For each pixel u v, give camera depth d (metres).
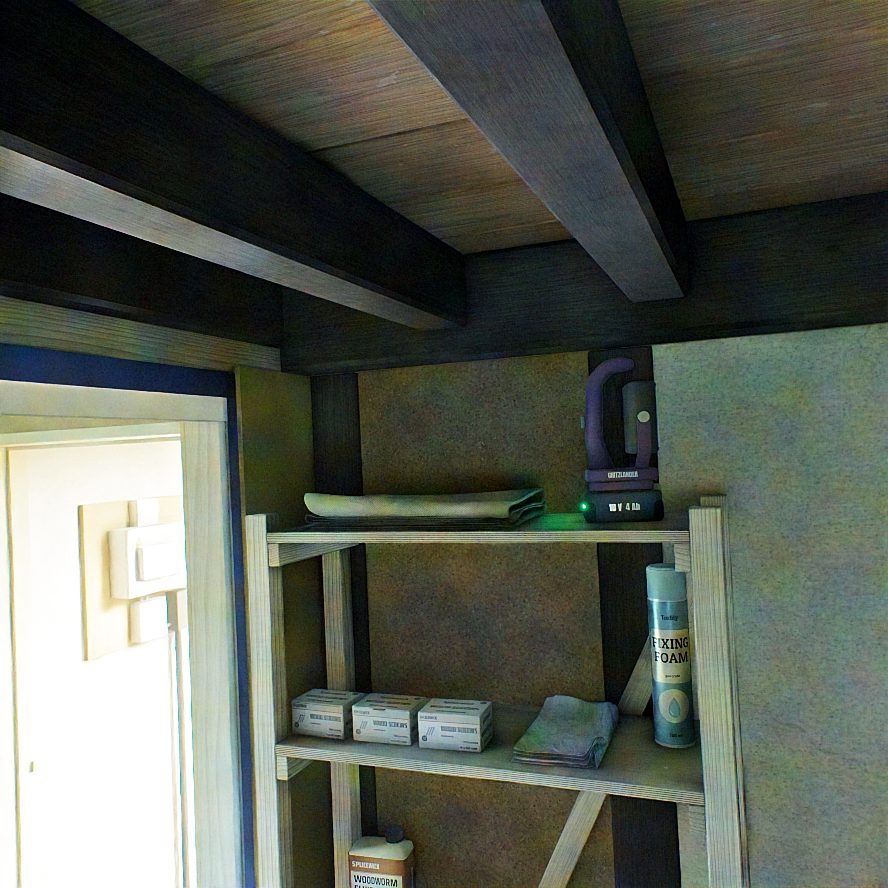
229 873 1.446
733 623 1.339
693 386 1.435
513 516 1.283
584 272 1.400
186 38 0.704
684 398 1.441
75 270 1.128
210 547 1.459
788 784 1.383
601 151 0.656
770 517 1.389
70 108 0.624
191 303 1.357
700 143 1.004
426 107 0.861
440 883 1.627
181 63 0.746
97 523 2.635
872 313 1.242
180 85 0.747
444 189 1.128
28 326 1.069
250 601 1.391
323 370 1.643
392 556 1.662
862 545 1.337
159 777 2.878
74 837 2.525
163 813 2.890
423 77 0.793
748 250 1.301
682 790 1.125
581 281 1.402
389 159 1.005
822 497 1.359
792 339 1.374
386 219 1.160
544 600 1.542
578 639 1.518
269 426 1.556
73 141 0.625
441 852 1.625
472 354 1.489
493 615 1.581
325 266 0.989
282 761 1.371
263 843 1.383
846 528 1.346
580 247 1.403
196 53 0.729
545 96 0.549
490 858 1.587
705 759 1.112
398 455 1.656
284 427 1.605
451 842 1.617
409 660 1.649
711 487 1.425
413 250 1.249
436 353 1.508
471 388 1.595
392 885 1.460
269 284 1.580
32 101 0.591
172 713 2.952
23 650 2.251
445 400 1.616
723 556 1.103
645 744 1.299
